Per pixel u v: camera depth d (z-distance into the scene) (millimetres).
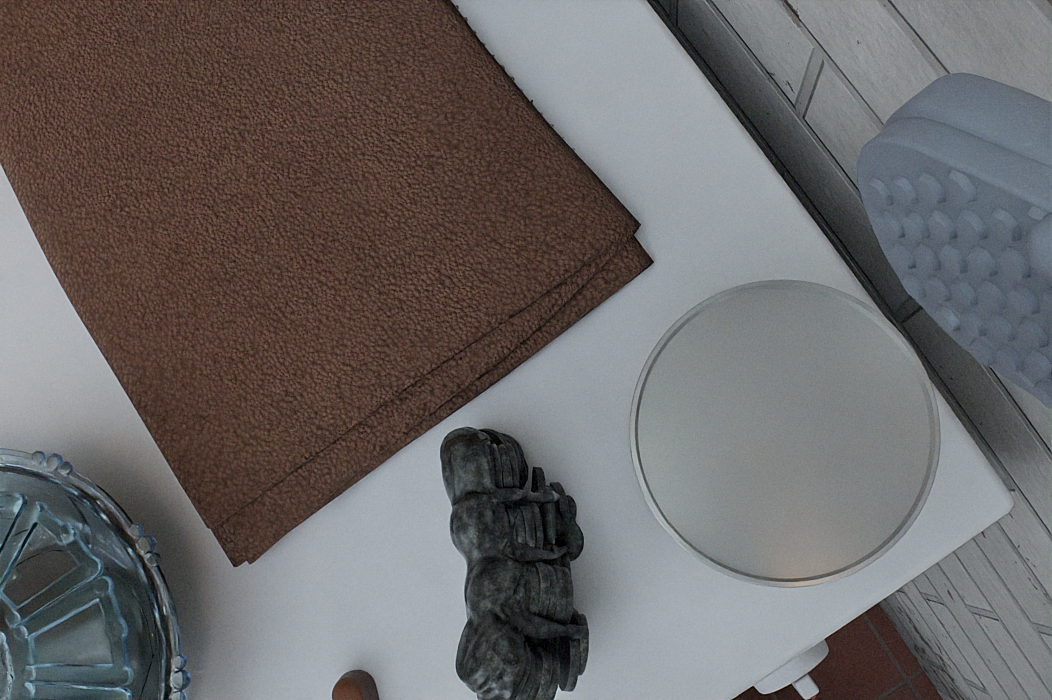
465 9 518
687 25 587
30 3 515
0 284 522
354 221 483
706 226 482
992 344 91
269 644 471
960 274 88
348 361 468
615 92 500
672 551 457
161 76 510
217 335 478
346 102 493
